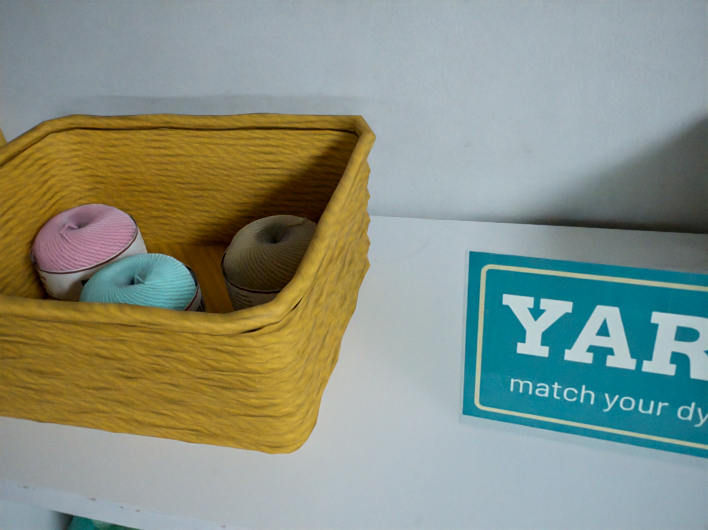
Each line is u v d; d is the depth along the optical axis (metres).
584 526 0.353
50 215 0.568
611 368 0.365
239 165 0.544
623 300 0.346
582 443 0.394
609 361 0.363
